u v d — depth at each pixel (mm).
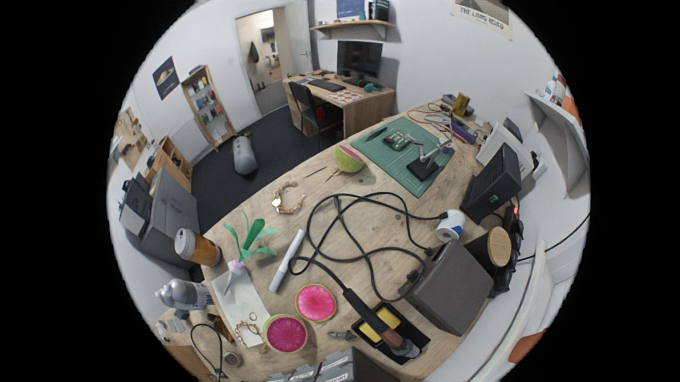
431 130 495
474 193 301
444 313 135
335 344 171
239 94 1645
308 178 366
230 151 1786
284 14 1102
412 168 364
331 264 260
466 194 327
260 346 146
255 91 3305
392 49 827
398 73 966
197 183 1471
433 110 579
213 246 229
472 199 292
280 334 143
